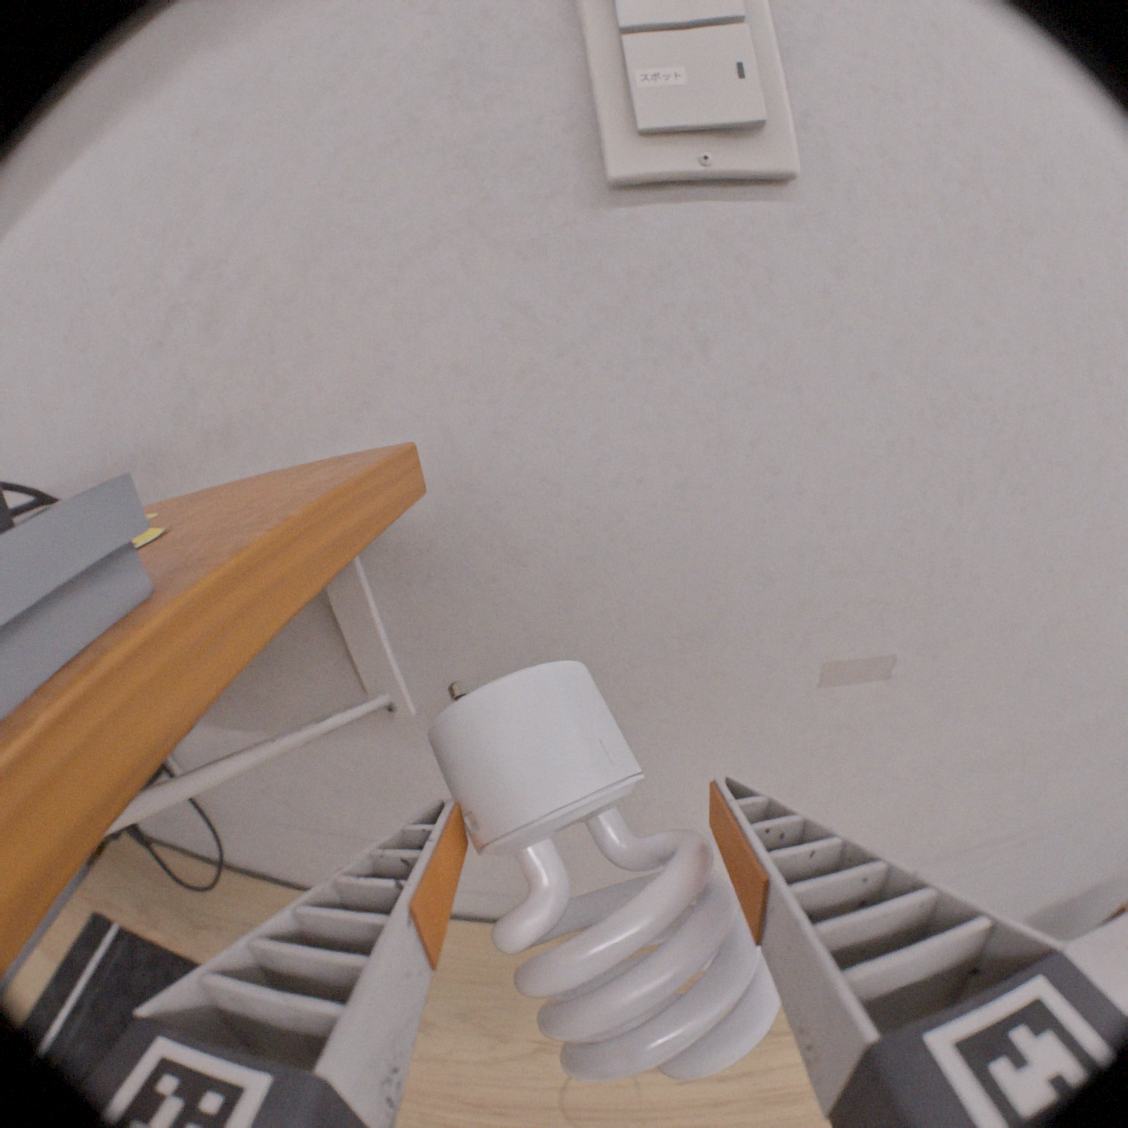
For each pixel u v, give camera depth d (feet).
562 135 0.436
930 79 0.326
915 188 0.409
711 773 0.879
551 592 0.723
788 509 0.632
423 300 0.544
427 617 0.765
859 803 0.908
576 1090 0.773
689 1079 0.212
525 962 0.278
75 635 0.166
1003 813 0.930
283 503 0.360
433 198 0.481
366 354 0.580
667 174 0.433
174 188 0.452
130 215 0.464
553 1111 0.727
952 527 0.613
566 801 0.304
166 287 0.529
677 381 0.570
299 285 0.536
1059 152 0.323
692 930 0.257
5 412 0.633
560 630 0.753
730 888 0.301
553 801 0.303
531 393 0.593
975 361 0.500
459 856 0.312
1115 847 1.077
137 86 0.351
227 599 0.249
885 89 0.349
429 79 0.400
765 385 0.560
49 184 0.409
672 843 0.348
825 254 0.473
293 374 0.596
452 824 0.310
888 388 0.539
